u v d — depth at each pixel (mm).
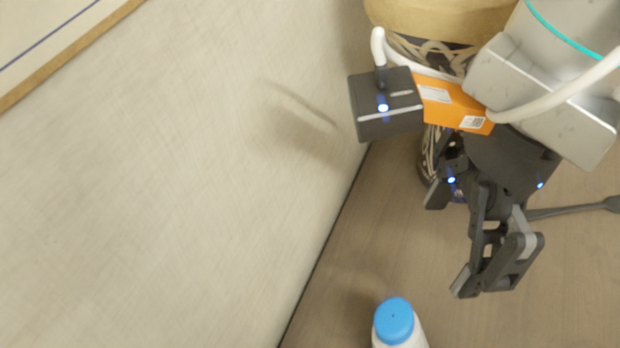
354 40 696
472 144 378
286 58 524
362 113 308
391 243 661
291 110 546
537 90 307
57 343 302
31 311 284
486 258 396
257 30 468
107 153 322
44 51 268
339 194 703
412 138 801
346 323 584
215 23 410
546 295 604
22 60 258
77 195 304
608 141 297
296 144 565
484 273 377
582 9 301
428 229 675
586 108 301
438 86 346
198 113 401
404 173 748
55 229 293
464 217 688
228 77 434
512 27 345
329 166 660
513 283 376
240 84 451
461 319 584
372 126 310
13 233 269
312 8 567
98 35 299
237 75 446
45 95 278
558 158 365
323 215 658
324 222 664
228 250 461
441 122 340
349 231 676
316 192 630
